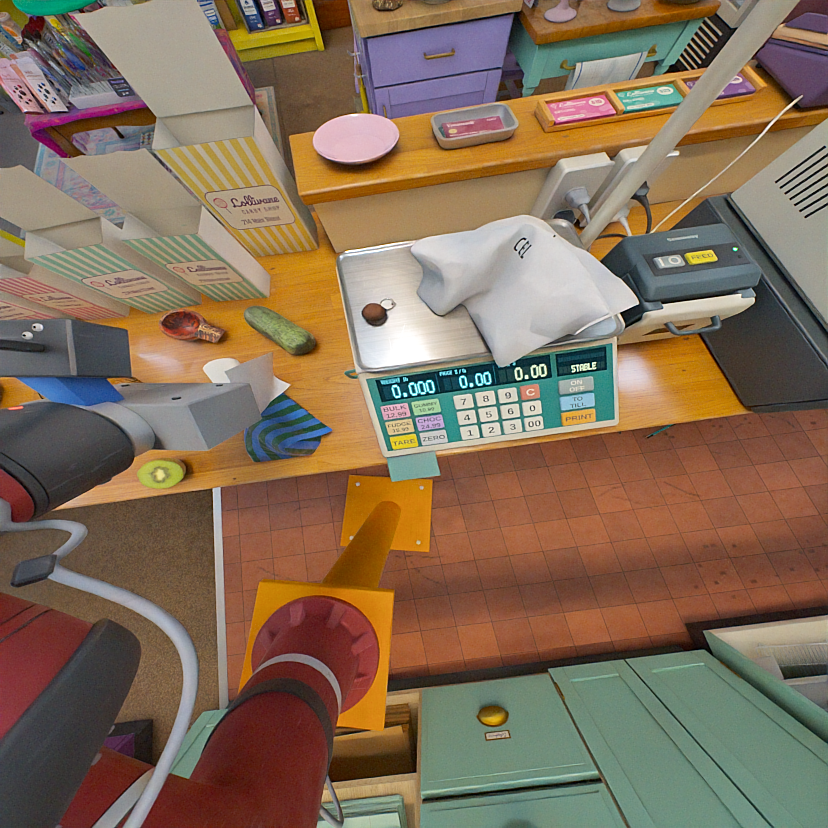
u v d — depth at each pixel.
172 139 0.353
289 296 0.482
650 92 0.367
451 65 1.034
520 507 1.194
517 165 0.373
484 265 0.258
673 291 0.306
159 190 0.322
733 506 1.149
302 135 0.400
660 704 0.790
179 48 0.281
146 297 0.444
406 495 1.223
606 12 0.905
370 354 0.321
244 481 0.399
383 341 0.325
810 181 0.287
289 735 0.263
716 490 1.169
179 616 1.155
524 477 1.227
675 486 1.182
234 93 0.320
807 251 0.301
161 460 0.371
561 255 0.227
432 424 0.353
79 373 0.158
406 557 1.167
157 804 0.170
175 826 0.164
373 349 0.322
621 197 0.289
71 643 0.103
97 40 0.270
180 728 0.102
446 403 0.349
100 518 1.284
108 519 1.281
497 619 1.088
